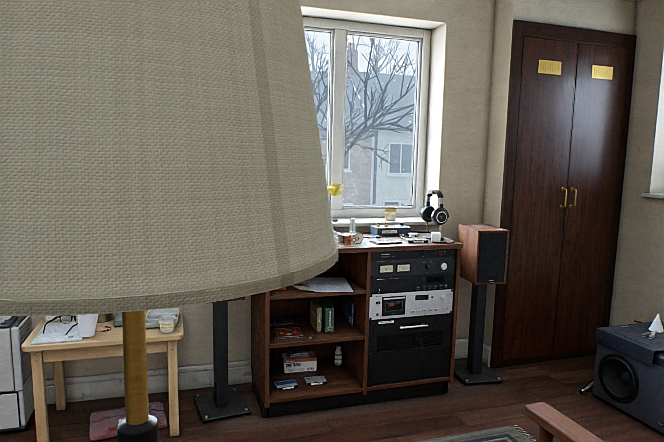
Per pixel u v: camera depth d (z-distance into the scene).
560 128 3.078
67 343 2.107
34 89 0.252
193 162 0.277
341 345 2.924
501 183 3.045
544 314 3.235
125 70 0.262
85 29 0.257
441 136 3.074
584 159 3.165
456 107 3.078
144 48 0.266
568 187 3.157
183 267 0.272
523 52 2.928
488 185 3.171
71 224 0.253
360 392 2.656
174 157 0.272
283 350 2.907
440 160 3.094
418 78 3.189
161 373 2.741
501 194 3.048
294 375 2.732
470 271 2.900
